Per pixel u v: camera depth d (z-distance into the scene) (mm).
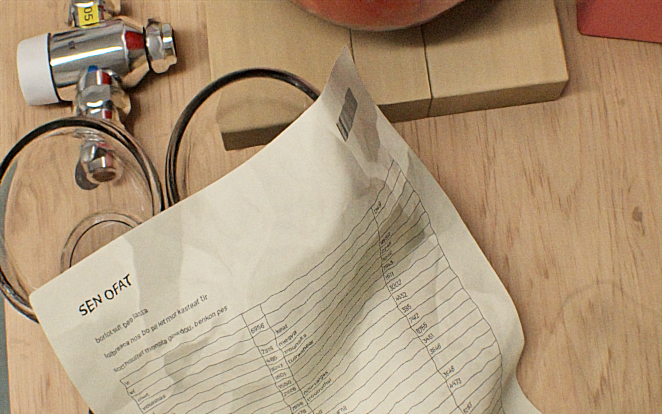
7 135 566
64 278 443
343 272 470
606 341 539
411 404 484
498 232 553
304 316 464
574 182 560
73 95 550
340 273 468
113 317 446
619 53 578
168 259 450
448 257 518
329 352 488
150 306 449
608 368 536
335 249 458
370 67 543
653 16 547
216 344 461
